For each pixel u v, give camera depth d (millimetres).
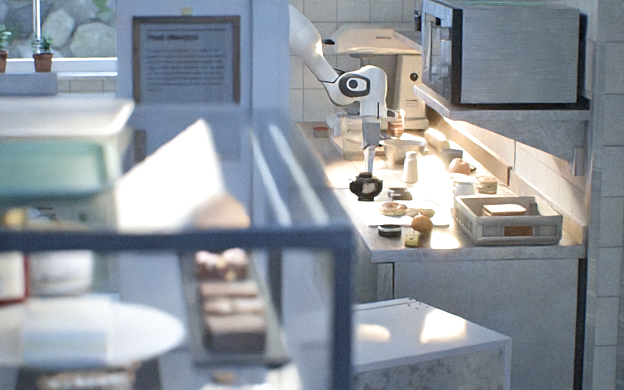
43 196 1516
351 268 1480
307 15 6954
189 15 3167
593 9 4452
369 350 3660
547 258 4569
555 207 4867
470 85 4516
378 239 4641
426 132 6442
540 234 4583
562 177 4831
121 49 3181
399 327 3858
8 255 1445
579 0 4597
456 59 4498
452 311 4572
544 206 4762
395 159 5915
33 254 1447
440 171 5796
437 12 4700
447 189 5350
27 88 3292
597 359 4613
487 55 4504
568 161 4623
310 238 1471
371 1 6971
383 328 3848
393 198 5201
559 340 4624
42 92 3297
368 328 3848
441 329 3840
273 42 3190
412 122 6751
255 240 1466
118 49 3180
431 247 4538
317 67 5419
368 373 3568
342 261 1477
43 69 6933
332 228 1471
